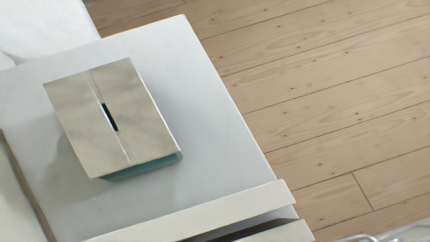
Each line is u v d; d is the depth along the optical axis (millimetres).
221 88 640
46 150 631
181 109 637
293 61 1861
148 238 407
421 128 1818
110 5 1902
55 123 636
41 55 862
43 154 630
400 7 1887
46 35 867
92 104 547
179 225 409
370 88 1842
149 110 545
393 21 1879
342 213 1776
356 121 1825
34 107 639
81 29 868
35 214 624
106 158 538
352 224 1770
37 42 865
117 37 652
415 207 1776
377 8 1887
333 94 1841
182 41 650
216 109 636
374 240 1359
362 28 1876
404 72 1850
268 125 1827
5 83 645
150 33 652
